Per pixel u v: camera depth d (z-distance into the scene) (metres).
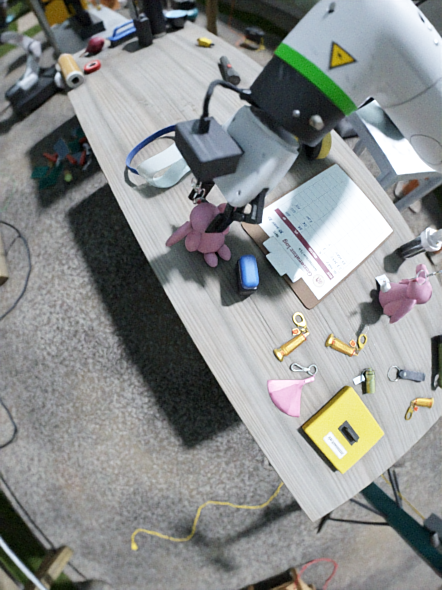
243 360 0.437
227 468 1.222
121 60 0.566
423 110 0.130
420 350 0.438
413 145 0.180
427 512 1.110
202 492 1.197
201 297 0.453
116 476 1.203
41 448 1.212
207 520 1.164
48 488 1.165
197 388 1.290
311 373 0.434
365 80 0.134
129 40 0.591
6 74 1.810
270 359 0.438
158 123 0.513
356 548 1.093
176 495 1.191
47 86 1.491
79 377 1.289
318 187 0.482
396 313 0.369
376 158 0.563
